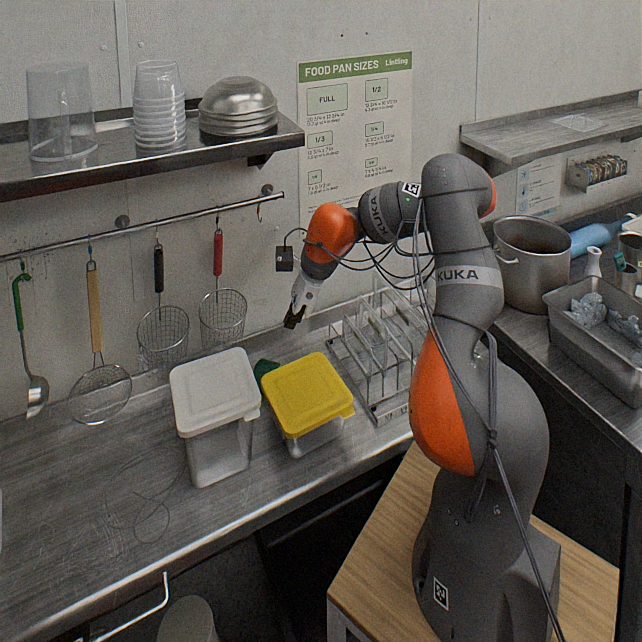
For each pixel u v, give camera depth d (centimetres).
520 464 80.9
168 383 140.2
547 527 102.2
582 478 135.7
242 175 144.9
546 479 147.3
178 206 137.5
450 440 82.3
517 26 187.7
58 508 108.5
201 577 146.9
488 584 83.3
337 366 146.1
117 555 99.8
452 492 89.6
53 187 95.7
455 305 94.9
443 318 94.6
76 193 125.5
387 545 99.3
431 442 83.6
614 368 133.6
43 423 126.6
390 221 116.9
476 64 180.6
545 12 193.5
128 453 120.7
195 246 141.0
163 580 97.7
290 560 150.7
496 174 182.6
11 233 120.0
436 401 85.6
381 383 140.1
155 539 102.2
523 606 82.6
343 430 124.6
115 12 124.6
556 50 198.8
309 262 130.0
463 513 83.8
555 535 100.7
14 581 95.7
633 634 124.9
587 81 209.5
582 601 90.3
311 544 154.8
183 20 132.5
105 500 109.7
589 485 133.8
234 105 116.1
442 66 173.7
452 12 173.0
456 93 177.9
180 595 142.7
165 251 137.3
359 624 87.8
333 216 127.4
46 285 124.7
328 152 156.6
